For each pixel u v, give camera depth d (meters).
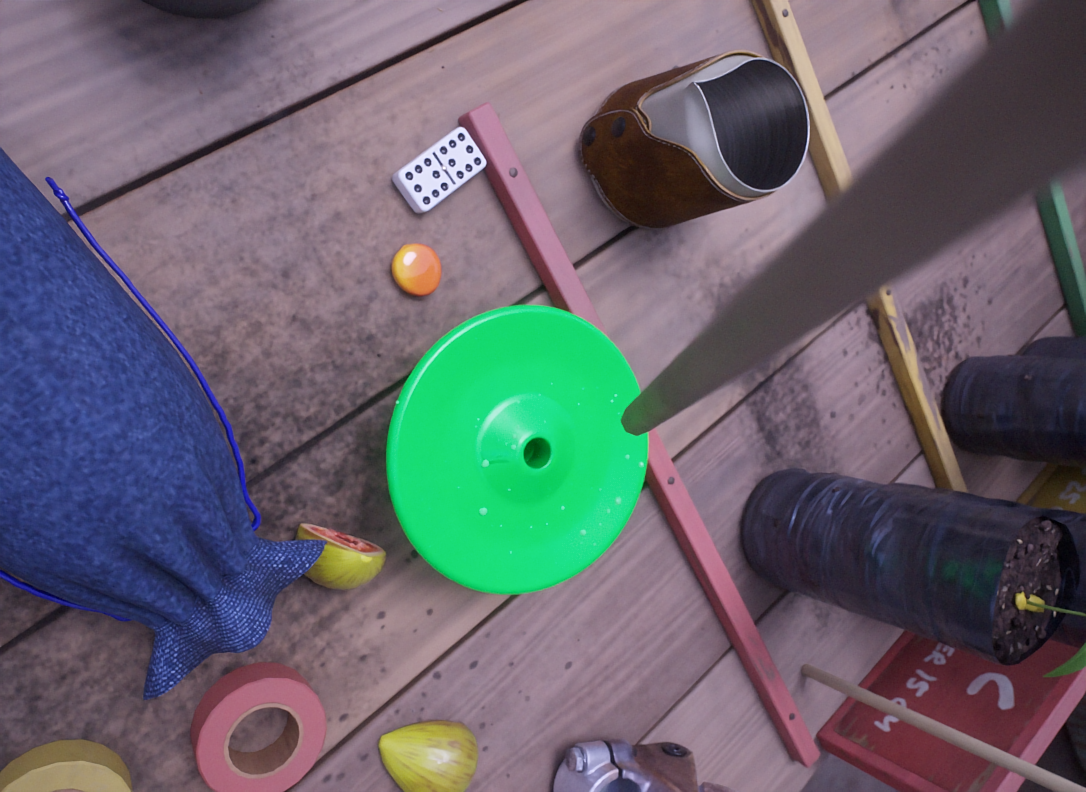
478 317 0.390
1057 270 0.757
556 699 0.508
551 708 0.507
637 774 0.492
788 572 0.539
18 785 0.345
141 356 0.313
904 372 0.640
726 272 0.556
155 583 0.322
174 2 0.365
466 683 0.476
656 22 0.515
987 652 0.429
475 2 0.453
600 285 0.506
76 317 0.295
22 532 0.293
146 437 0.307
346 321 0.427
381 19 0.427
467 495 0.397
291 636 0.423
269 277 0.407
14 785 0.344
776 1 0.543
